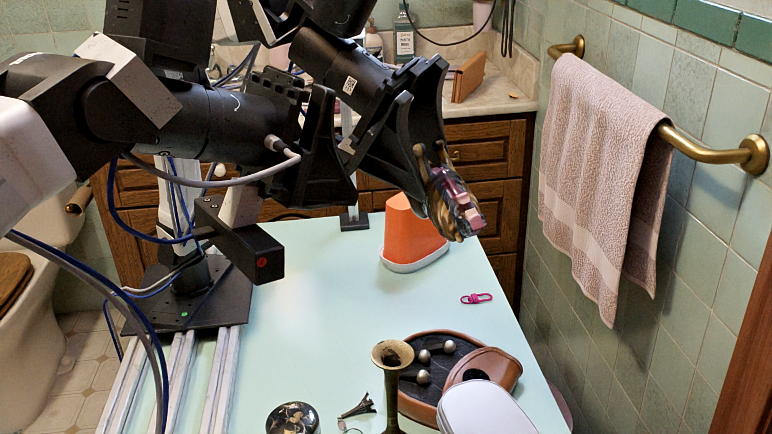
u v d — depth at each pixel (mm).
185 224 921
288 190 488
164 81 429
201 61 432
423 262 1125
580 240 1121
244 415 841
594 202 1061
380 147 627
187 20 416
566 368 1529
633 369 1169
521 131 1592
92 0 1762
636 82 1058
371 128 605
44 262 1823
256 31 636
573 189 1149
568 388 1531
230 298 1017
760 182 777
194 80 836
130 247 1628
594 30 1201
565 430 794
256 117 466
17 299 1662
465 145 1596
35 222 1847
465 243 1204
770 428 818
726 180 841
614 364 1250
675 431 1037
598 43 1189
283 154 458
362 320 1009
